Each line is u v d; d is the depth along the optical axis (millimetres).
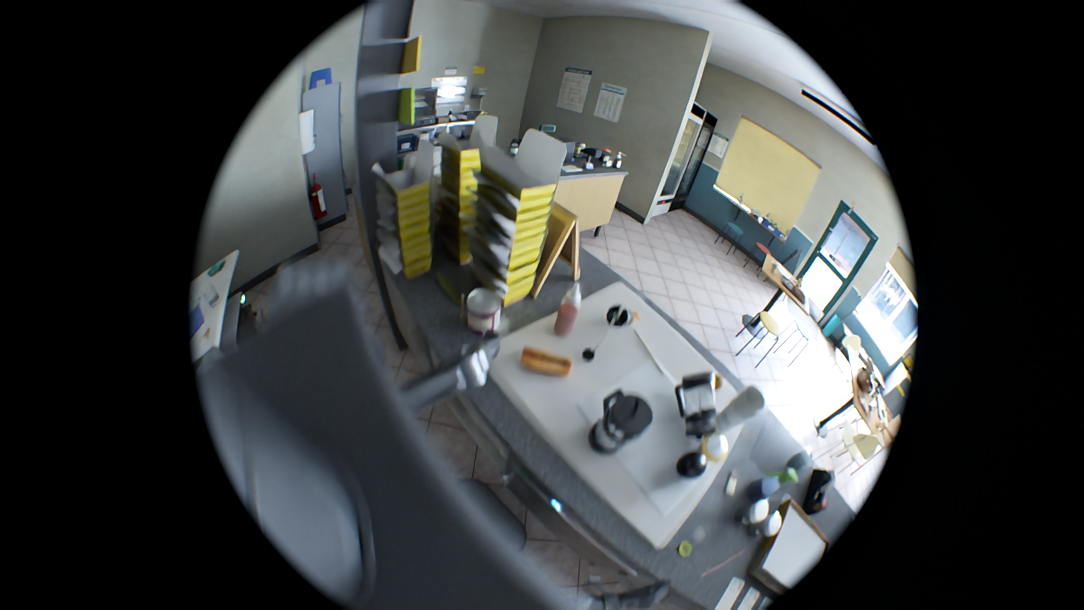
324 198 2209
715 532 523
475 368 558
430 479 86
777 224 3398
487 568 66
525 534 946
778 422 826
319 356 106
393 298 1247
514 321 949
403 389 472
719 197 4070
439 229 1102
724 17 1001
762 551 429
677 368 930
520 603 57
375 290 2023
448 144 815
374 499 73
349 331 121
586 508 576
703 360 980
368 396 102
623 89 2801
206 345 427
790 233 3271
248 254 1433
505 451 964
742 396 671
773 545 411
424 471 88
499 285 859
